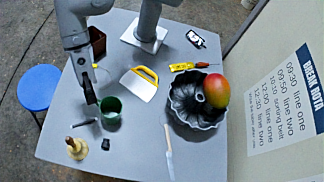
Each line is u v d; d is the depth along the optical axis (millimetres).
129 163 629
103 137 648
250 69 813
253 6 2760
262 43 741
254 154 659
